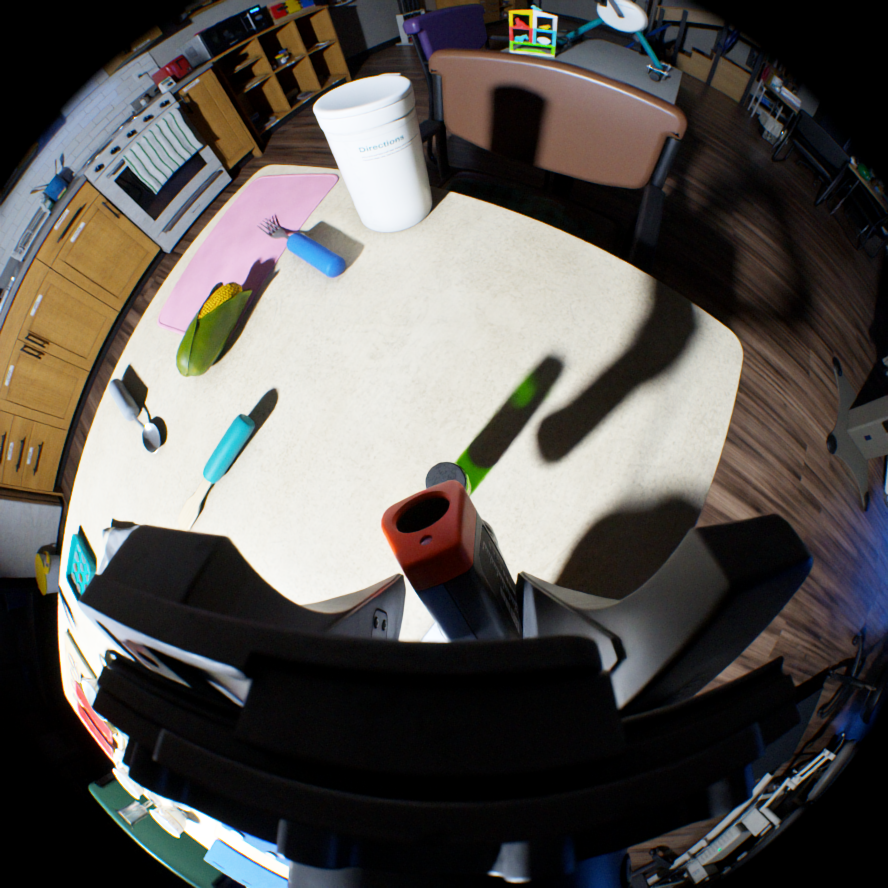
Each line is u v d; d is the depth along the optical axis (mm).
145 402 420
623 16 330
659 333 364
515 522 347
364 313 400
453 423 368
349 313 402
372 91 225
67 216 638
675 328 363
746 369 1058
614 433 351
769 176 1233
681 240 1174
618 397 357
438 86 519
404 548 111
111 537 373
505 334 379
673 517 330
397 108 234
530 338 376
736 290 1114
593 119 451
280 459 380
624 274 380
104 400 437
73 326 1039
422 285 399
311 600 351
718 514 991
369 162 293
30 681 755
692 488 332
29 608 952
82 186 610
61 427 1177
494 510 350
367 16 1305
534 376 369
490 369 374
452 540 106
